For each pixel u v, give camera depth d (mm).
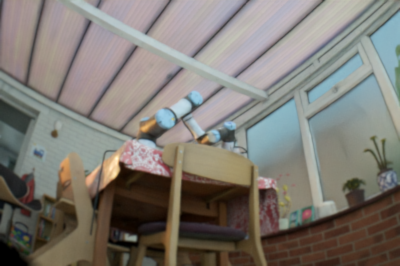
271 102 2925
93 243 918
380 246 1102
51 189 2570
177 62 2703
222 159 1102
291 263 1469
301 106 2590
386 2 2344
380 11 2330
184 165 1025
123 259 2405
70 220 1195
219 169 1063
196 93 1422
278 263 1546
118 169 933
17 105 3170
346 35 2578
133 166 948
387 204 1273
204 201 1362
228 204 1440
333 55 2545
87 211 1037
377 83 2043
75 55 2826
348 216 1428
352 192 1515
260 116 3001
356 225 1336
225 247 925
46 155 2860
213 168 1054
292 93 2788
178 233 837
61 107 3471
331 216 1495
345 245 1287
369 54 2233
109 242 1388
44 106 3328
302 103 2608
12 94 3071
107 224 951
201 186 1283
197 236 871
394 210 1206
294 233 1650
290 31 2616
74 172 1154
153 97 3227
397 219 1150
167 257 687
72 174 1138
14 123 4142
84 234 929
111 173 987
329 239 1408
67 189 1343
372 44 2274
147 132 1199
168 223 821
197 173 1014
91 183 1188
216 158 1092
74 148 3217
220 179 1033
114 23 2458
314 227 1563
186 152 1069
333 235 1408
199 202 1340
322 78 2576
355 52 2398
